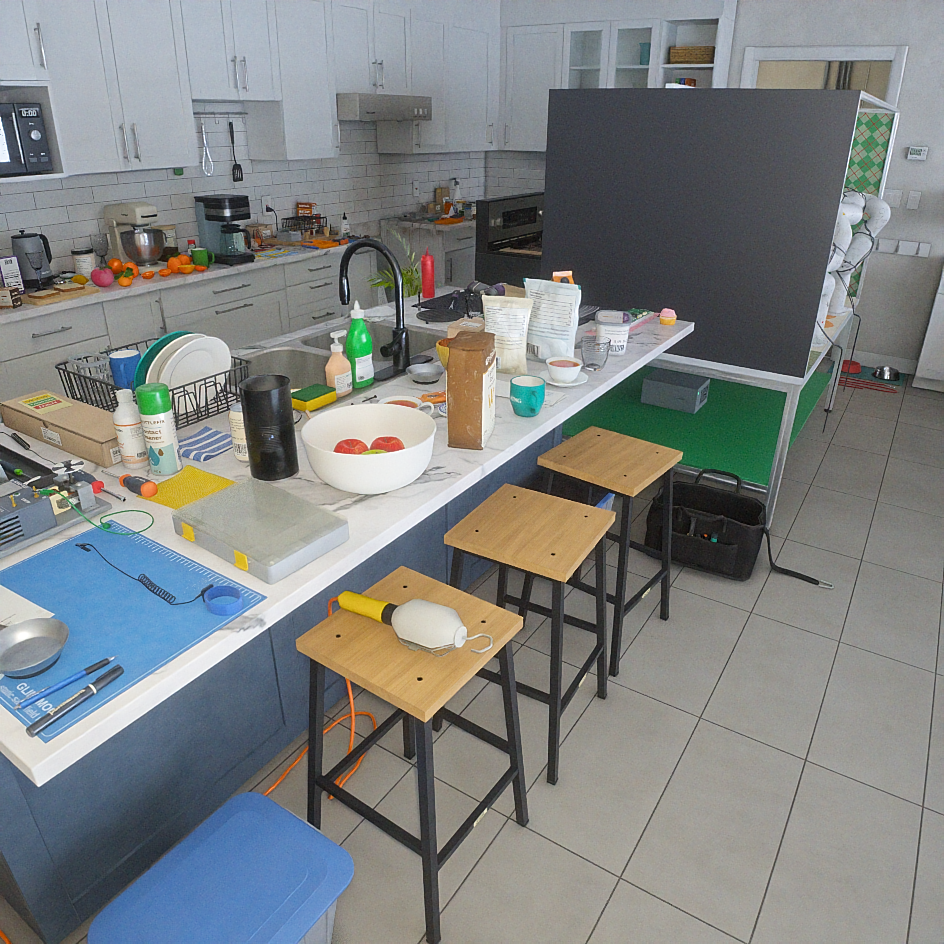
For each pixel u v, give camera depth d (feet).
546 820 5.838
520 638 7.952
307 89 13.430
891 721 6.791
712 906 5.147
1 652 3.110
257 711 6.089
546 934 4.972
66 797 4.632
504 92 18.609
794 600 8.591
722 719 6.851
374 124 16.625
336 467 4.294
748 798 6.017
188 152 11.678
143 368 5.445
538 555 5.555
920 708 6.940
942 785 6.087
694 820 5.827
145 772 5.176
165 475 4.816
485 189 21.160
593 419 11.798
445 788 6.125
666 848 5.594
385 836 5.691
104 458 4.886
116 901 4.285
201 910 4.250
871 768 6.281
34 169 9.308
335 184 16.088
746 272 8.833
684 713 6.926
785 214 8.337
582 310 9.101
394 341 6.535
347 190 16.452
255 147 13.776
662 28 15.945
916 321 16.227
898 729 6.696
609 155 9.239
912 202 15.387
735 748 6.521
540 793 6.083
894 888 5.230
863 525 10.222
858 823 5.765
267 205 14.596
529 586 7.832
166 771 5.353
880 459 12.287
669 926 5.016
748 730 6.719
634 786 6.146
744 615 8.328
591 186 9.528
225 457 5.093
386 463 4.274
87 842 4.864
